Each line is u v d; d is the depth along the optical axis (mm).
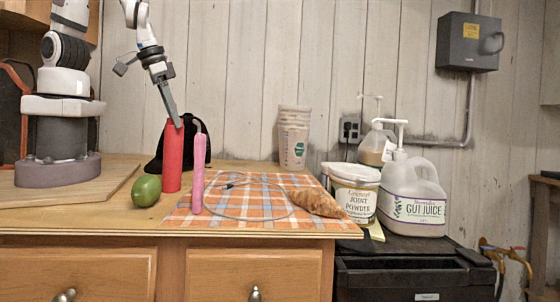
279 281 441
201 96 1022
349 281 490
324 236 445
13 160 651
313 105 1090
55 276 390
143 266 409
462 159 1200
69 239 411
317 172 1099
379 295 502
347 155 1117
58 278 391
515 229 1251
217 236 419
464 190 1205
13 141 648
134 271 407
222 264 427
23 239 401
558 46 1182
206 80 1024
